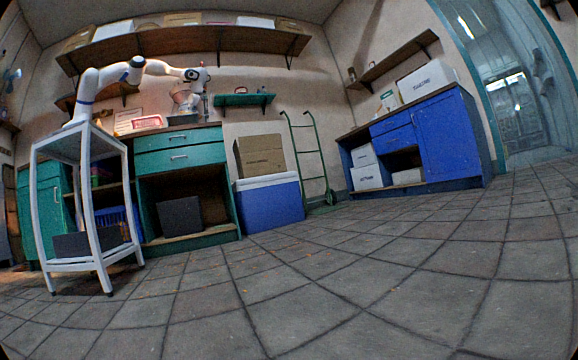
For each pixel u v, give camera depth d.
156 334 0.282
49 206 0.642
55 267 0.332
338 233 0.947
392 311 0.280
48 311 0.192
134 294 0.479
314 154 2.337
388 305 0.302
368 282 0.415
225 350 0.254
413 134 1.334
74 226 0.809
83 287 0.463
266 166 1.547
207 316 0.373
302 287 0.473
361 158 2.069
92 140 0.586
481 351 0.101
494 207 0.536
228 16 2.093
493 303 0.163
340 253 0.665
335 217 1.411
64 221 0.708
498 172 1.086
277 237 1.149
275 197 1.512
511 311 0.119
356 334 0.251
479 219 0.507
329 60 2.706
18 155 0.712
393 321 0.252
